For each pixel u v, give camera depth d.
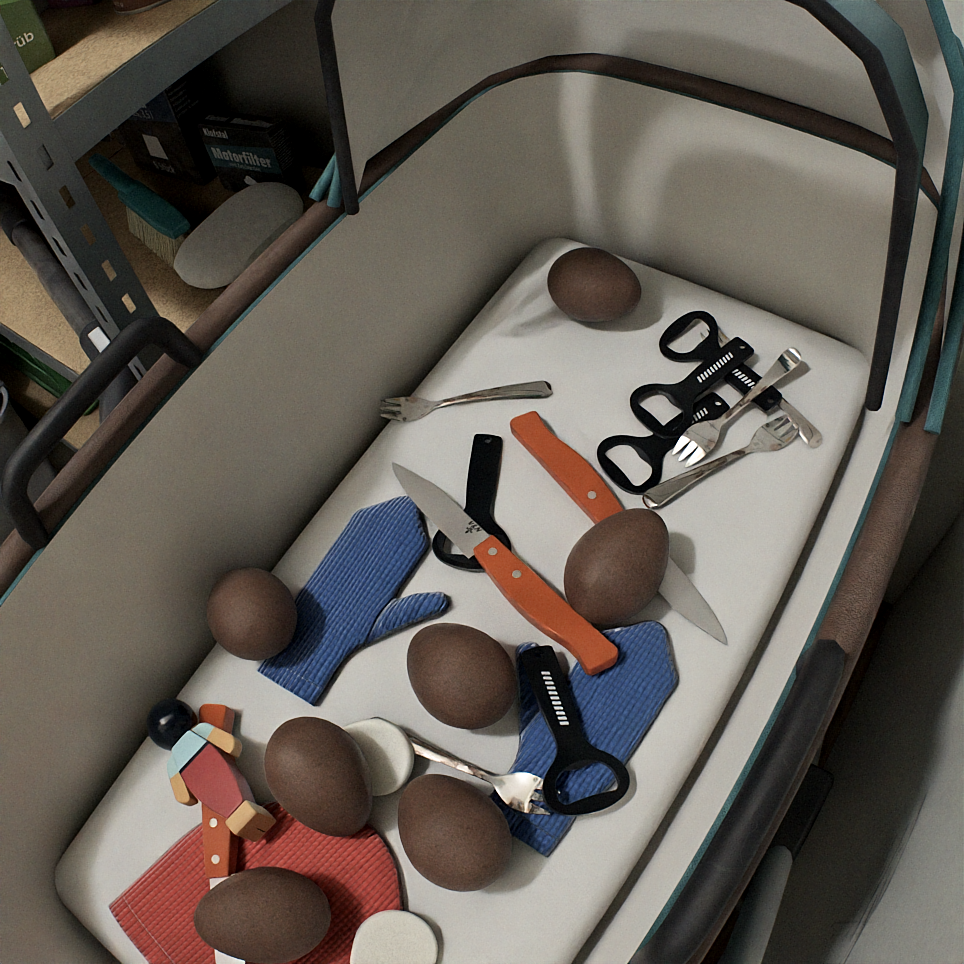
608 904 0.425
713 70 0.529
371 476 0.596
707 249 0.650
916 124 0.265
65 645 0.434
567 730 0.460
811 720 0.255
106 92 0.480
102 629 0.457
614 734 0.463
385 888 0.427
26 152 0.446
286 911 0.375
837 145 0.502
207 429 0.480
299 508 0.590
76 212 0.505
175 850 0.452
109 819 0.472
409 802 0.420
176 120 0.904
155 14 0.528
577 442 0.590
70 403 0.383
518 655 0.500
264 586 0.493
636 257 0.705
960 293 0.348
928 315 0.331
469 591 0.537
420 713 0.495
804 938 0.540
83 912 0.436
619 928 0.371
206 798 0.440
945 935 0.293
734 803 0.249
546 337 0.647
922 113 0.282
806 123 0.508
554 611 0.497
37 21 0.489
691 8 0.483
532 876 0.431
